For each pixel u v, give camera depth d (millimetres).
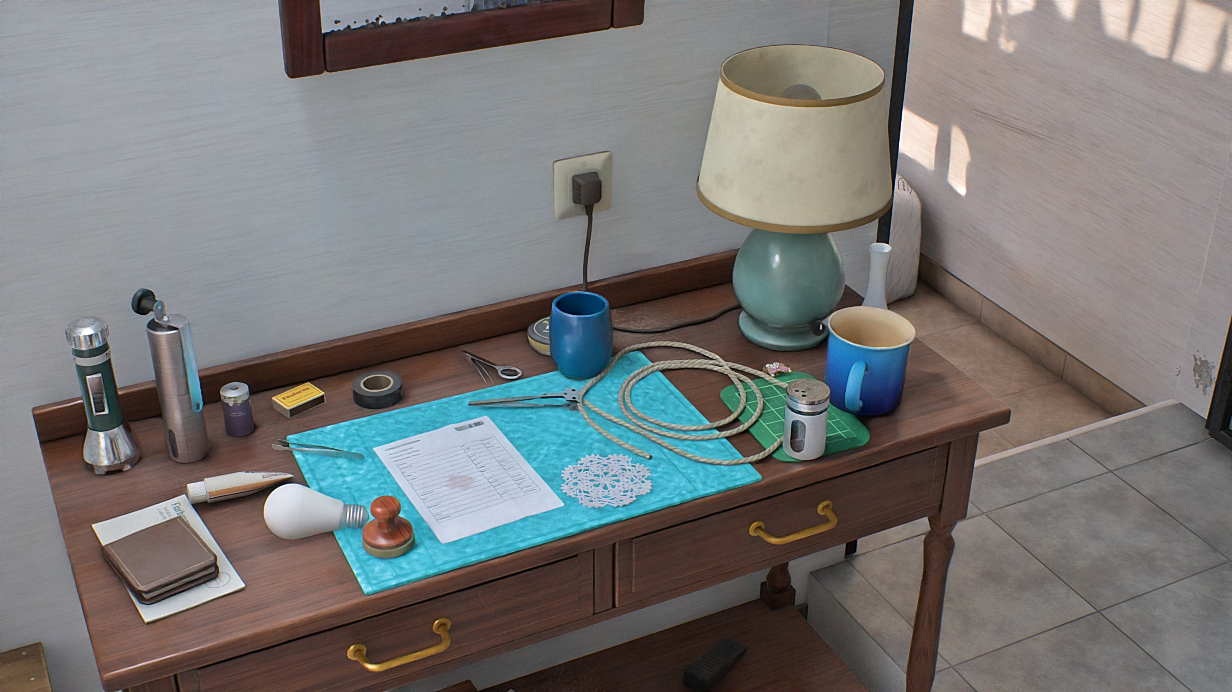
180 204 1720
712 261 2076
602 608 1703
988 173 3497
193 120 1681
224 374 1816
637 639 2341
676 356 1928
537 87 1858
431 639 1599
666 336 1973
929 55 3603
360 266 1863
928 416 1803
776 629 2362
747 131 1764
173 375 1655
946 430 1782
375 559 1554
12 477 1783
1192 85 2865
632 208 2008
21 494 1799
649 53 1908
